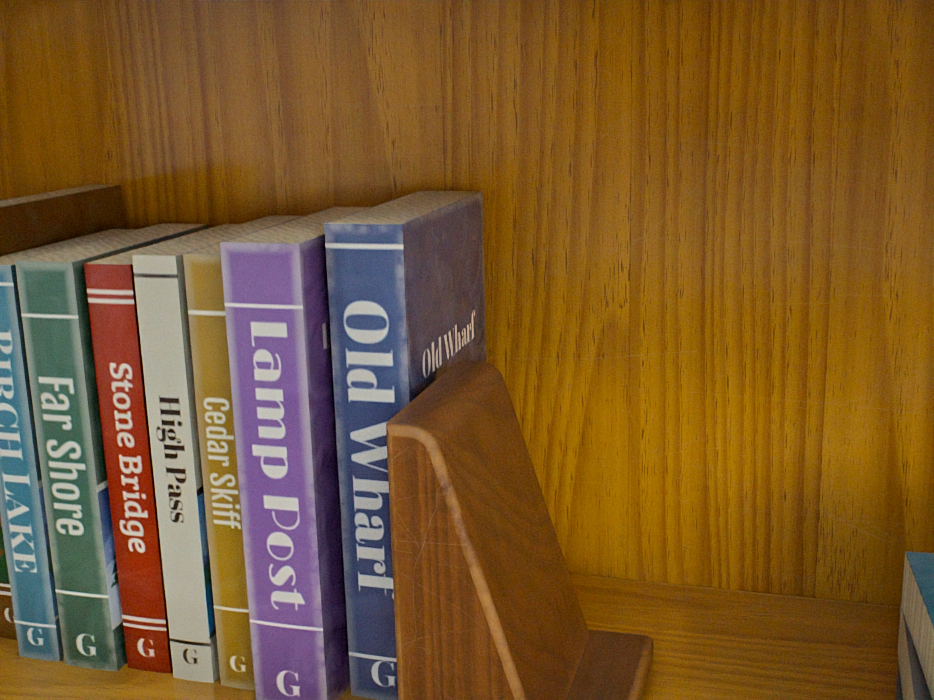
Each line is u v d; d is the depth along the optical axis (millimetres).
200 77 540
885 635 478
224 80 536
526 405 533
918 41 449
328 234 400
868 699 431
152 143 555
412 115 515
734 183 482
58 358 438
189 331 426
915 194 463
